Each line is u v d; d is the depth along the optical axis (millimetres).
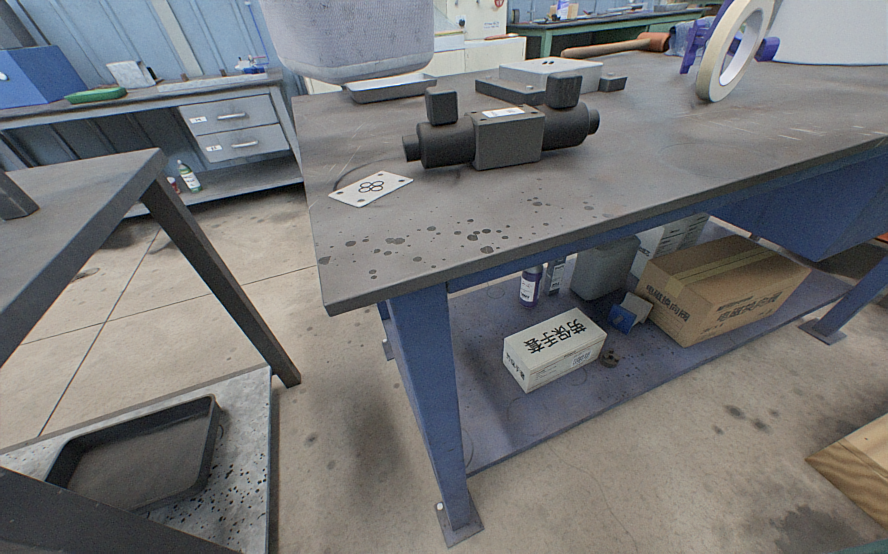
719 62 399
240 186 2116
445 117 284
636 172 289
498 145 301
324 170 346
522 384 856
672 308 928
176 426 909
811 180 712
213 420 879
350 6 798
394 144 398
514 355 839
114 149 2216
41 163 2131
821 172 391
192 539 433
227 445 861
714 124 374
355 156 374
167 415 901
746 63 440
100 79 2006
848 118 359
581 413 805
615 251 976
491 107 510
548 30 2200
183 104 1695
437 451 461
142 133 2219
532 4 2643
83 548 302
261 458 829
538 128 299
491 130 291
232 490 776
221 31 2078
